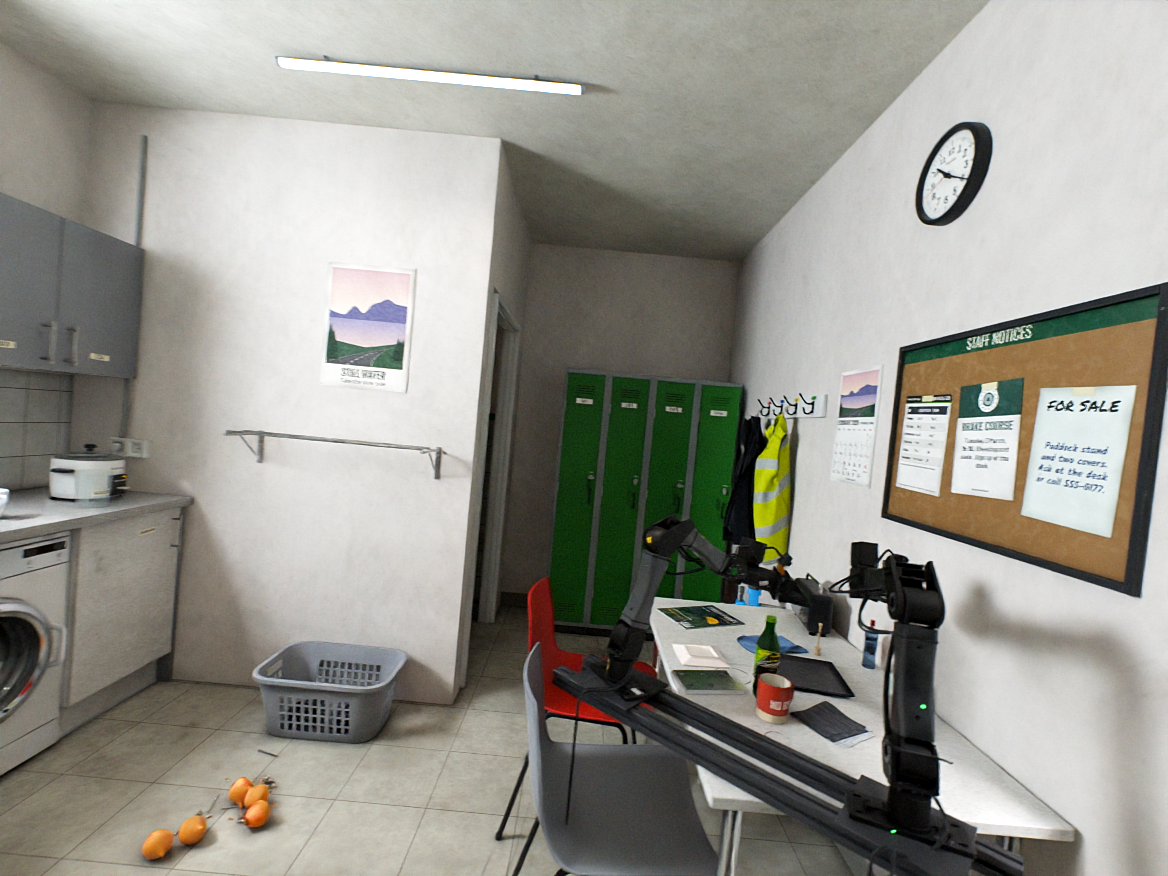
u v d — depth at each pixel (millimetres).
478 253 2501
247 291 2511
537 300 3936
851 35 1673
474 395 2521
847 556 2001
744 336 3637
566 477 3522
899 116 1922
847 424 2083
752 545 1505
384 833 1760
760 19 1643
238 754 2078
